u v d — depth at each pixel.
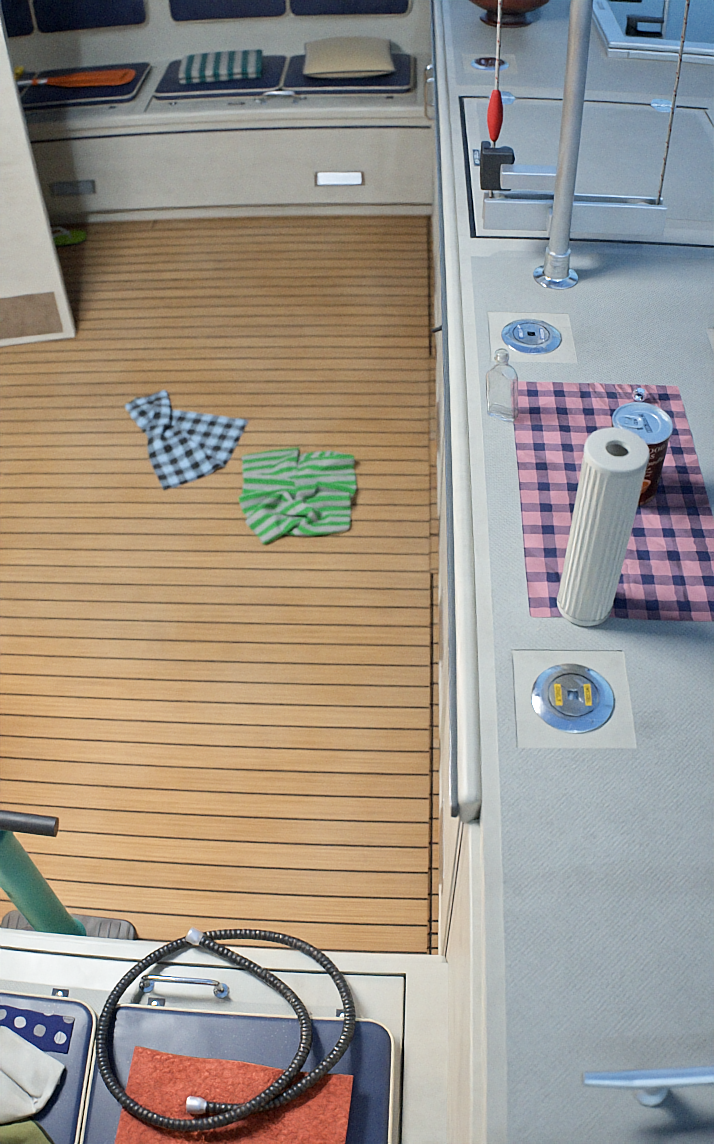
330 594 2.439
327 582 2.464
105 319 3.225
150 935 1.890
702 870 0.965
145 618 2.408
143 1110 1.186
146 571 2.505
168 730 2.201
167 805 2.079
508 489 1.322
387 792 2.087
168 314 3.226
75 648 2.354
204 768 2.136
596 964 0.909
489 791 1.038
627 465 0.985
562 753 1.063
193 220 3.633
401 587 2.446
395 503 2.631
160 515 2.630
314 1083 1.215
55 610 2.431
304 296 3.262
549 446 1.373
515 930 0.936
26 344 3.157
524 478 1.333
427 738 2.169
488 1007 0.888
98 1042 1.278
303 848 2.009
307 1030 1.288
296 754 2.153
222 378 2.994
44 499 2.685
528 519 1.285
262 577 2.481
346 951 1.863
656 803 1.018
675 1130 0.798
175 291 3.313
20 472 2.759
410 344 3.073
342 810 2.063
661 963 0.905
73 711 2.238
